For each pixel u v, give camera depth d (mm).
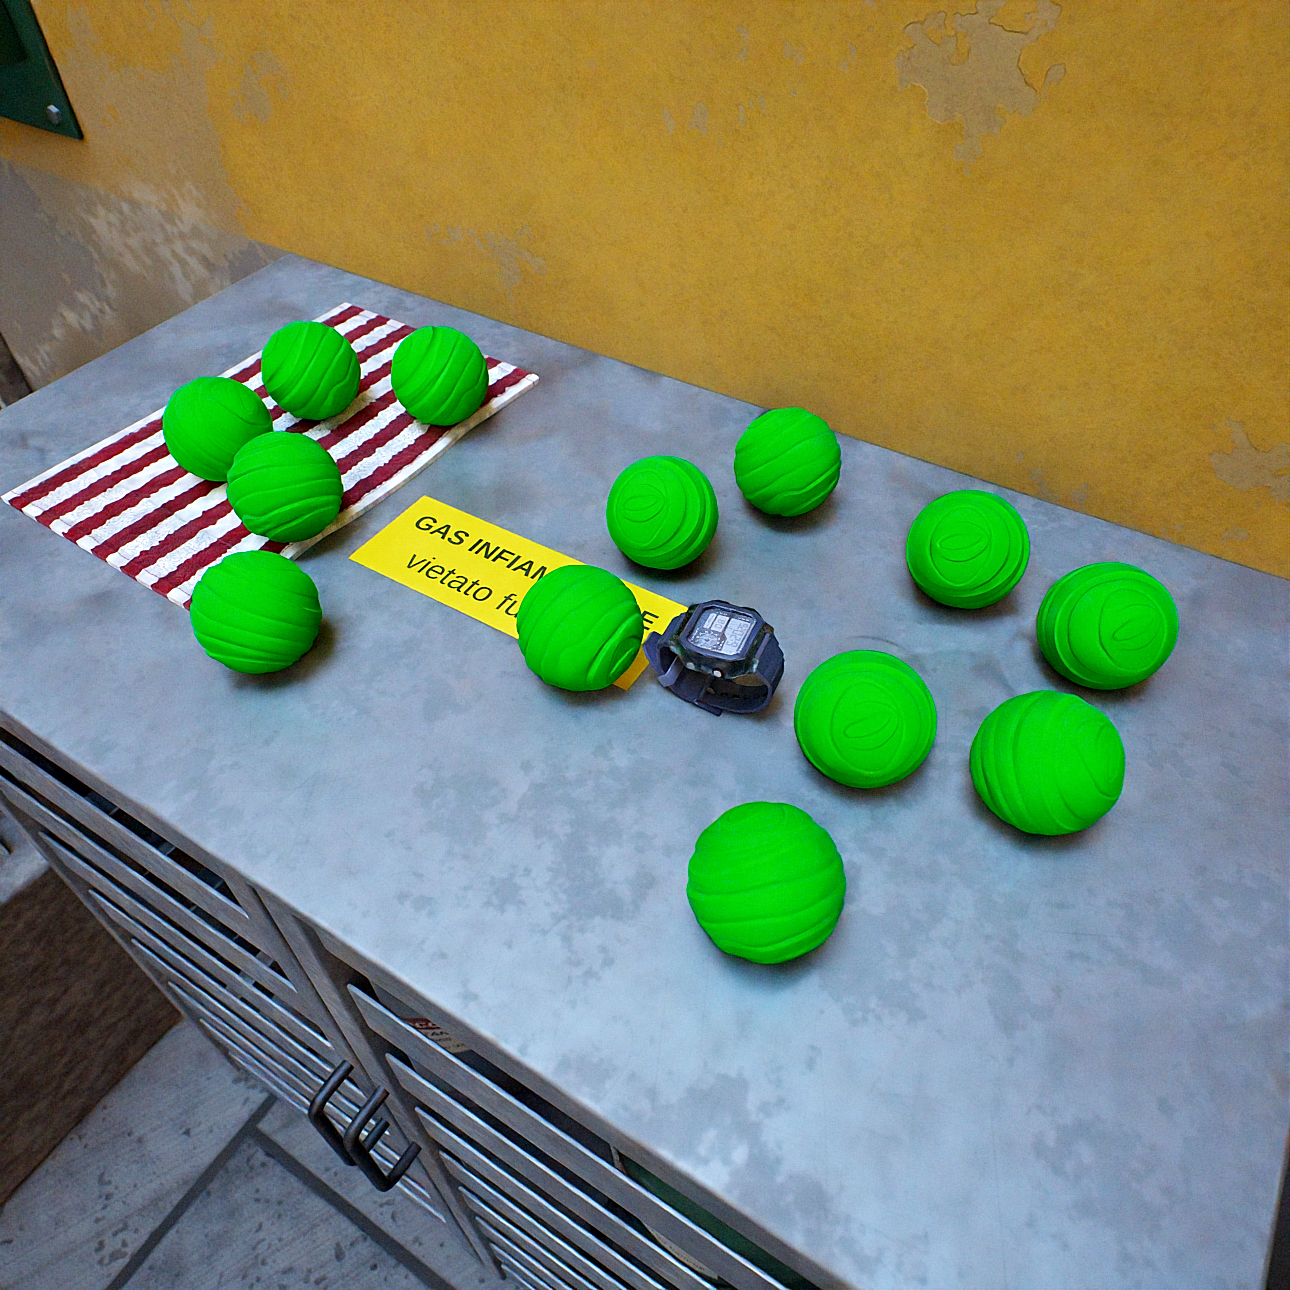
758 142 574
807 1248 344
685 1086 382
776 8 522
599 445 667
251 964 660
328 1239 1139
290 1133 1219
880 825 460
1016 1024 396
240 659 496
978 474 635
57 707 517
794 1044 392
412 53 665
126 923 907
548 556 590
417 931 427
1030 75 478
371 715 510
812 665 528
